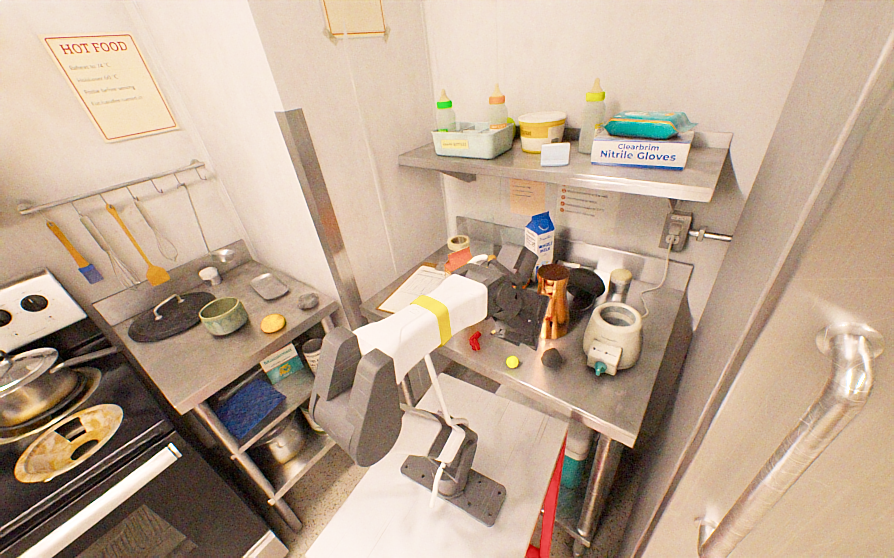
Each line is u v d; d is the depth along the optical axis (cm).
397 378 37.7
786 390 33.5
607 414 75.6
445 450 53.2
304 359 142.0
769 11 71.1
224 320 107.1
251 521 115.7
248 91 92.5
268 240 137.2
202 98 110.2
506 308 52.1
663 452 81.0
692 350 95.5
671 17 80.1
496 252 138.5
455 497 61.7
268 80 84.8
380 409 35.1
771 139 75.4
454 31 111.8
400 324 39.6
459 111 125.2
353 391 34.6
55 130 100.5
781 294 29.9
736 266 62.6
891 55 22.7
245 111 98.5
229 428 117.0
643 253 111.3
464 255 95.5
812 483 36.7
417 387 172.1
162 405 105.4
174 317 116.9
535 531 135.9
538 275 88.5
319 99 93.6
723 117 83.4
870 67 25.4
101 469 78.2
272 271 142.8
